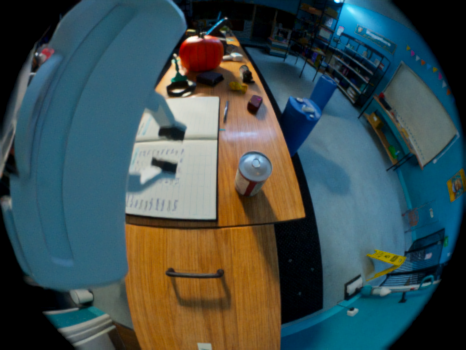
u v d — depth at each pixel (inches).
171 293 9.35
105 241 2.02
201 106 20.07
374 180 62.76
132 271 9.69
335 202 54.26
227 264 11.32
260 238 12.66
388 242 42.88
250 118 20.18
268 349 6.28
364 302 21.91
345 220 50.24
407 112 47.87
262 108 21.69
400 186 63.74
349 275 37.61
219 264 11.27
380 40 37.75
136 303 7.96
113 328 17.02
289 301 34.64
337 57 106.97
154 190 13.51
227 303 9.42
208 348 6.31
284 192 15.08
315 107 43.16
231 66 29.96
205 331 7.57
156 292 9.12
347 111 97.06
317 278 38.57
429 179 30.61
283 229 47.98
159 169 3.81
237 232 12.81
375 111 82.74
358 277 36.05
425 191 34.74
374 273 35.42
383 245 42.50
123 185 2.44
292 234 47.17
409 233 43.11
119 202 2.37
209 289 10.02
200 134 17.39
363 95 90.66
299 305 33.45
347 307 25.77
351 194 56.76
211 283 10.32
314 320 27.28
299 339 19.58
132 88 2.06
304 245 45.19
